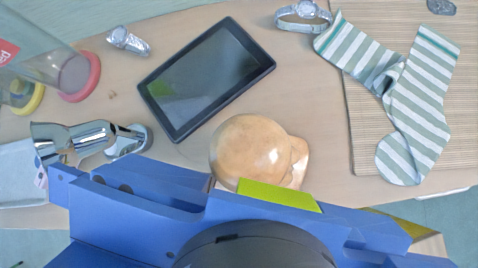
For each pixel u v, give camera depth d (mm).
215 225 62
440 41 277
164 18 349
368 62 288
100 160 327
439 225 917
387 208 969
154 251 66
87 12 312
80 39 374
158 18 351
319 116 294
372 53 289
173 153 313
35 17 293
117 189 75
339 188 277
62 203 91
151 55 341
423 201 946
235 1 336
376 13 299
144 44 312
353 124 282
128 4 316
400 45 287
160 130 320
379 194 269
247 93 311
